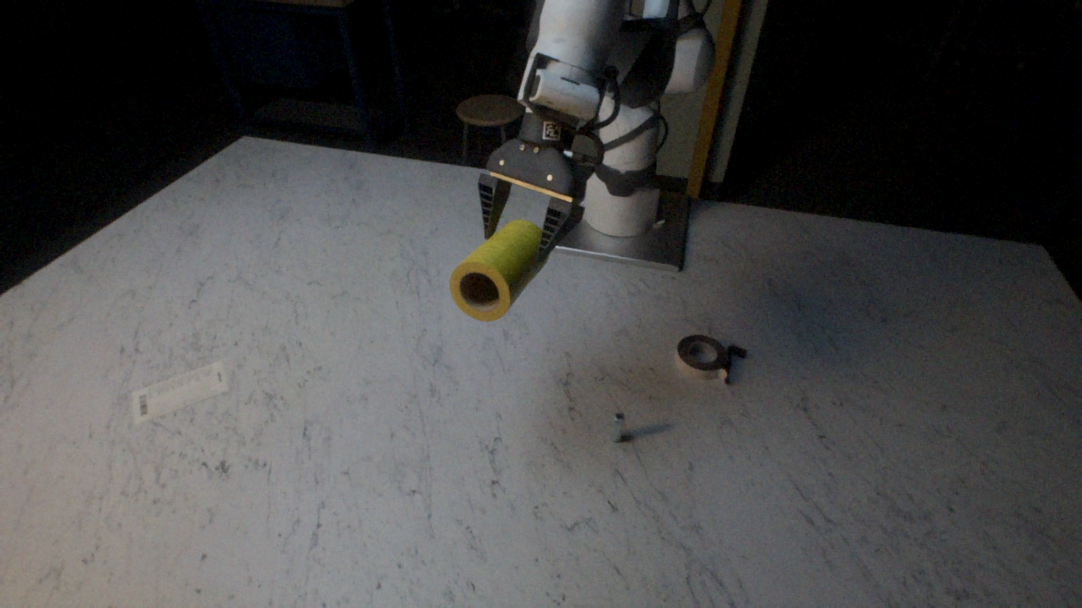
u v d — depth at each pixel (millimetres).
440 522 692
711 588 631
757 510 700
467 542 673
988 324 947
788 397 834
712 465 749
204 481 737
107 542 676
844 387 847
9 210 2849
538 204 1244
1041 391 838
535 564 653
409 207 1238
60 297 1018
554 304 993
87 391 852
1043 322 950
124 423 807
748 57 2232
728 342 920
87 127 3590
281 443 780
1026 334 929
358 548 668
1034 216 2426
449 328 950
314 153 1436
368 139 3041
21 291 1031
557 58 580
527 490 723
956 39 4400
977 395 834
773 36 2743
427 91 4003
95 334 945
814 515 695
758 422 800
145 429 799
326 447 774
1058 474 735
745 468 745
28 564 657
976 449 764
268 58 2962
